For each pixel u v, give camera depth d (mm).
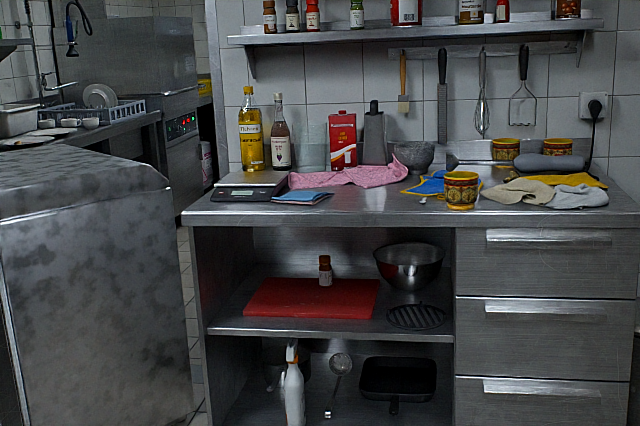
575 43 2157
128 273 2197
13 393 652
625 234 1678
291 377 2054
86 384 2164
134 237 2190
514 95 2208
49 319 2047
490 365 1832
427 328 1923
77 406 2156
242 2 2306
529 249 1729
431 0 2201
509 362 1820
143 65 4410
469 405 1874
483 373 1841
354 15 2141
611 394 1795
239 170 2372
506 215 1692
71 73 4509
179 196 4799
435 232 2393
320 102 2351
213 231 2068
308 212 1783
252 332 1987
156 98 4455
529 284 1753
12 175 2100
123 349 2231
